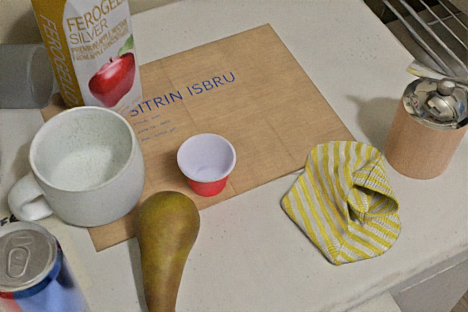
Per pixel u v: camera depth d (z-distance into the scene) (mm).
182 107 695
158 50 752
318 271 587
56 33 553
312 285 579
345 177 598
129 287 575
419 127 587
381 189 599
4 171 647
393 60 749
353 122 693
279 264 591
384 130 687
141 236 554
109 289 573
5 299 428
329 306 570
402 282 600
